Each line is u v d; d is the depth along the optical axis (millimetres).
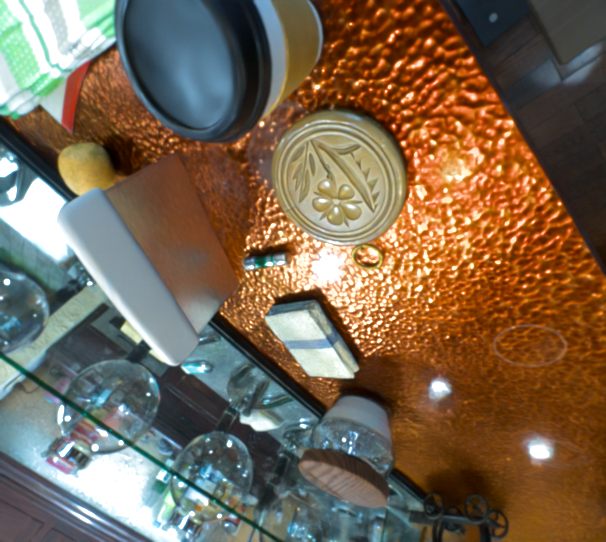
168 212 275
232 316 419
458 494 514
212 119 128
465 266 246
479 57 192
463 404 356
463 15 884
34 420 1391
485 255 233
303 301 345
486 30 875
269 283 348
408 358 341
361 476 331
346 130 204
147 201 256
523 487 424
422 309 290
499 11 841
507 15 840
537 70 899
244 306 394
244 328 427
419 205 228
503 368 298
